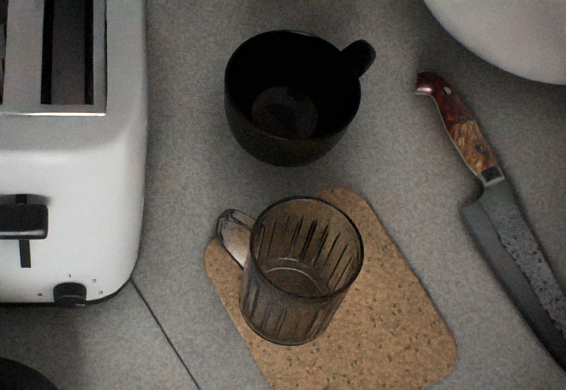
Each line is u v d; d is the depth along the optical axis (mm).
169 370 803
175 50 953
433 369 816
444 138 930
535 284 858
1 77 776
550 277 861
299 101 922
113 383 794
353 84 871
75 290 775
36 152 665
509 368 825
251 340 816
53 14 809
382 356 818
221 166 896
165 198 877
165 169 890
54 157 666
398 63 967
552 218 898
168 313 826
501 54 925
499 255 869
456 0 919
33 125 673
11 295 792
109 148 672
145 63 716
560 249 883
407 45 979
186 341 815
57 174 673
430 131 932
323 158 909
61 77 780
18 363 749
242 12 982
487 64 977
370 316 834
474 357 827
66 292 773
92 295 802
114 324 818
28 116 676
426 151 921
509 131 940
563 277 870
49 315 817
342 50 891
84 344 807
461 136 910
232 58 865
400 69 964
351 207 883
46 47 793
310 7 992
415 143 924
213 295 837
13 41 704
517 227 880
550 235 889
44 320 814
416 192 899
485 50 933
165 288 836
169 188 882
